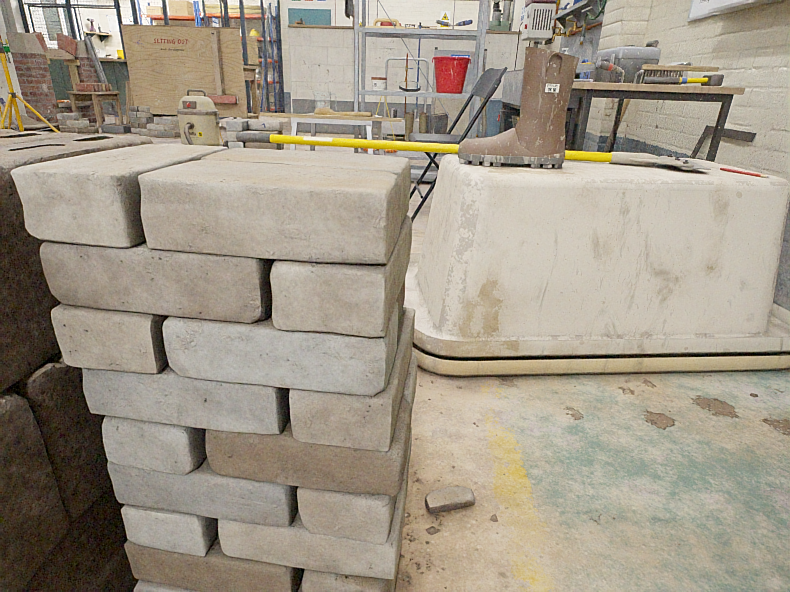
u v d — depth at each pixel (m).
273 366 0.459
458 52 6.336
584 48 4.318
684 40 2.645
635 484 0.988
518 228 1.278
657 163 1.538
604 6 3.671
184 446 0.518
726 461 1.058
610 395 1.272
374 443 0.482
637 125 3.172
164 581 0.620
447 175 1.458
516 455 1.054
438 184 1.569
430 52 6.601
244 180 0.403
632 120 3.253
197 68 6.778
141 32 6.644
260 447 0.512
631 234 1.311
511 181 1.244
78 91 6.730
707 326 1.414
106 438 0.529
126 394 0.506
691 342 1.327
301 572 0.628
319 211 0.394
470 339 1.355
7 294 0.484
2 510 0.488
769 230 1.344
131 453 0.533
